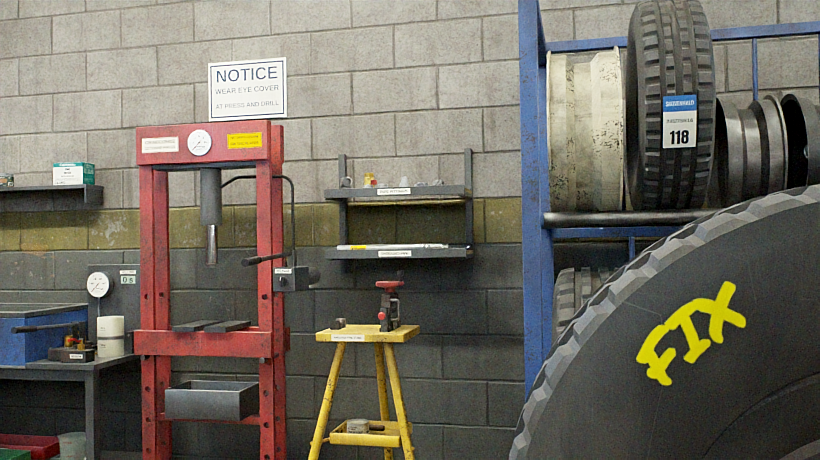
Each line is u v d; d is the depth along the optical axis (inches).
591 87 88.84
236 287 133.83
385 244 119.01
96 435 116.30
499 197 122.96
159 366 123.41
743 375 25.50
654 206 88.85
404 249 117.10
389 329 98.44
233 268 134.01
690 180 84.83
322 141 130.21
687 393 25.60
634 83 102.26
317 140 130.43
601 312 26.99
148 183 119.34
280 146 118.76
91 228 140.96
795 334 24.89
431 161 125.57
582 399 26.33
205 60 135.70
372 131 128.08
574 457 26.28
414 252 116.71
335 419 129.32
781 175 84.81
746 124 87.70
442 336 125.02
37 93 144.11
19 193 144.84
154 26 138.24
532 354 78.36
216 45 135.20
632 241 113.86
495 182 123.01
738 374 25.46
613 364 26.03
